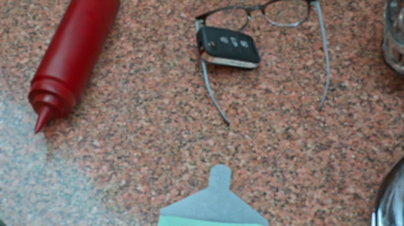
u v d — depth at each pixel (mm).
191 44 901
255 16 928
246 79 865
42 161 800
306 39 902
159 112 838
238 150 804
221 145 808
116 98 851
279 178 781
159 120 831
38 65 884
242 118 830
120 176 786
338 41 899
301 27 914
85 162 798
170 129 823
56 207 765
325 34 906
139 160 798
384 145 804
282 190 772
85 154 804
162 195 771
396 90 850
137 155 802
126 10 939
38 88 797
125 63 884
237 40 858
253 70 873
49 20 930
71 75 810
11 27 923
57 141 816
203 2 945
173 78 868
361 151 800
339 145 805
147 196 770
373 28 910
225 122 827
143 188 776
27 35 915
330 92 851
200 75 870
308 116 830
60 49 824
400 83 856
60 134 822
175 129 823
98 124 829
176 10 937
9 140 818
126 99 850
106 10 877
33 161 800
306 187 773
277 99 846
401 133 813
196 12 934
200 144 809
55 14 936
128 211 760
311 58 883
